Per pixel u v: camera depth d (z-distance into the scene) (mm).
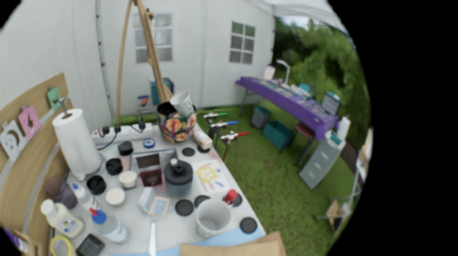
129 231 304
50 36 521
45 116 570
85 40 1093
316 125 944
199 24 1677
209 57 1988
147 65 1874
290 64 2888
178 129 549
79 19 865
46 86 368
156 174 407
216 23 1697
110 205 367
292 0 1005
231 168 1418
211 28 1733
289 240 635
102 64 1670
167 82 1551
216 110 2619
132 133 629
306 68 2339
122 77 1881
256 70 2266
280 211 894
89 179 410
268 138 1806
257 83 1755
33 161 275
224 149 1682
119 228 243
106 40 1539
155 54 691
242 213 338
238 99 2539
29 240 99
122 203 370
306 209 816
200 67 2055
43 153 333
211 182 445
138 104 1575
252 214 330
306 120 1066
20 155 221
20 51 297
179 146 610
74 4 685
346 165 1020
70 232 240
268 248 220
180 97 570
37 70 472
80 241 249
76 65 959
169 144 623
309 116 1021
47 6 361
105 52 1625
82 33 995
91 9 1084
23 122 235
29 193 219
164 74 2000
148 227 318
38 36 404
